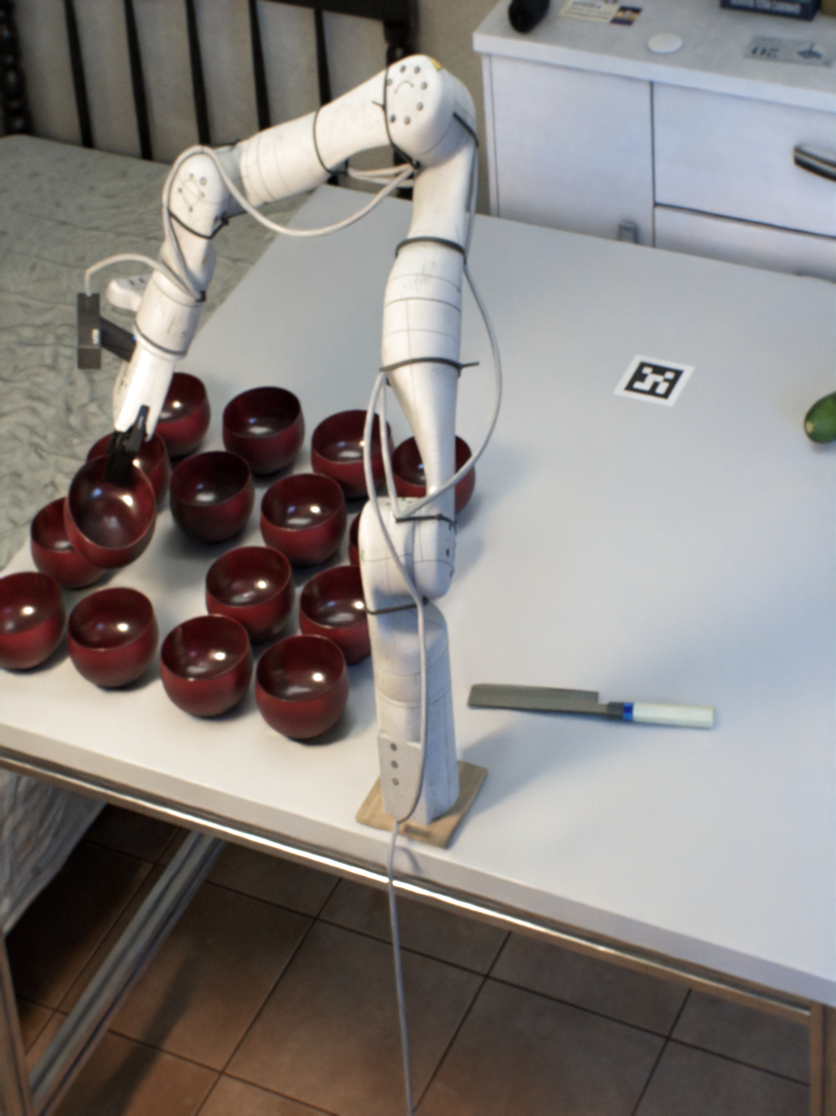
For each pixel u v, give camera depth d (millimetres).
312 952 4194
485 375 3724
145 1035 4091
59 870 4390
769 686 3165
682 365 3698
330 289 3935
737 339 3735
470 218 2992
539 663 3236
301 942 4213
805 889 2903
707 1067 3938
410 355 2898
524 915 3001
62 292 4729
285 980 4153
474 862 2982
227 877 4341
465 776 3077
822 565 3331
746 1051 3955
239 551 3344
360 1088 3969
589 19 4109
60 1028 3788
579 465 3540
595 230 4185
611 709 3135
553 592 3339
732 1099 3887
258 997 4130
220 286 4695
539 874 2958
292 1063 4020
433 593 2880
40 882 3984
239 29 4957
